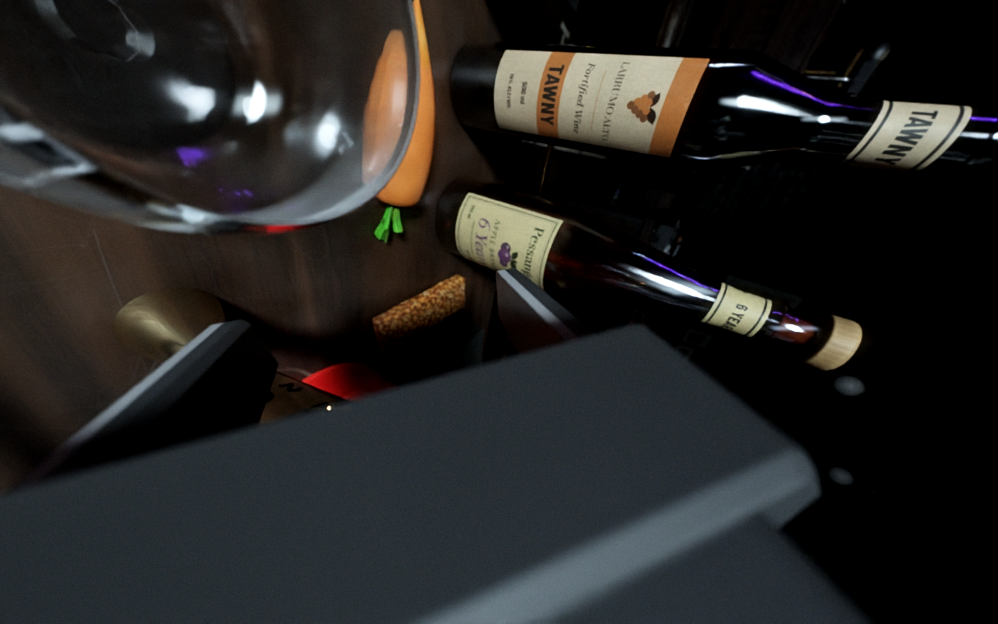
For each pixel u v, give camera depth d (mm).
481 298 419
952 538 2091
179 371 60
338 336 236
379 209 221
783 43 2190
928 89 2125
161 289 139
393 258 252
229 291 162
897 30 2107
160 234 132
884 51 911
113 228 120
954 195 2223
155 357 130
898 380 2747
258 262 168
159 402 53
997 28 1910
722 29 2163
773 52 2231
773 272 2957
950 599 1964
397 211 210
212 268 152
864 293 2666
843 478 2793
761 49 2258
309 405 96
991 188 2129
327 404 125
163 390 55
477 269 377
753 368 3357
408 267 271
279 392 101
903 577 2250
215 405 64
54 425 128
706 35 2398
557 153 2193
